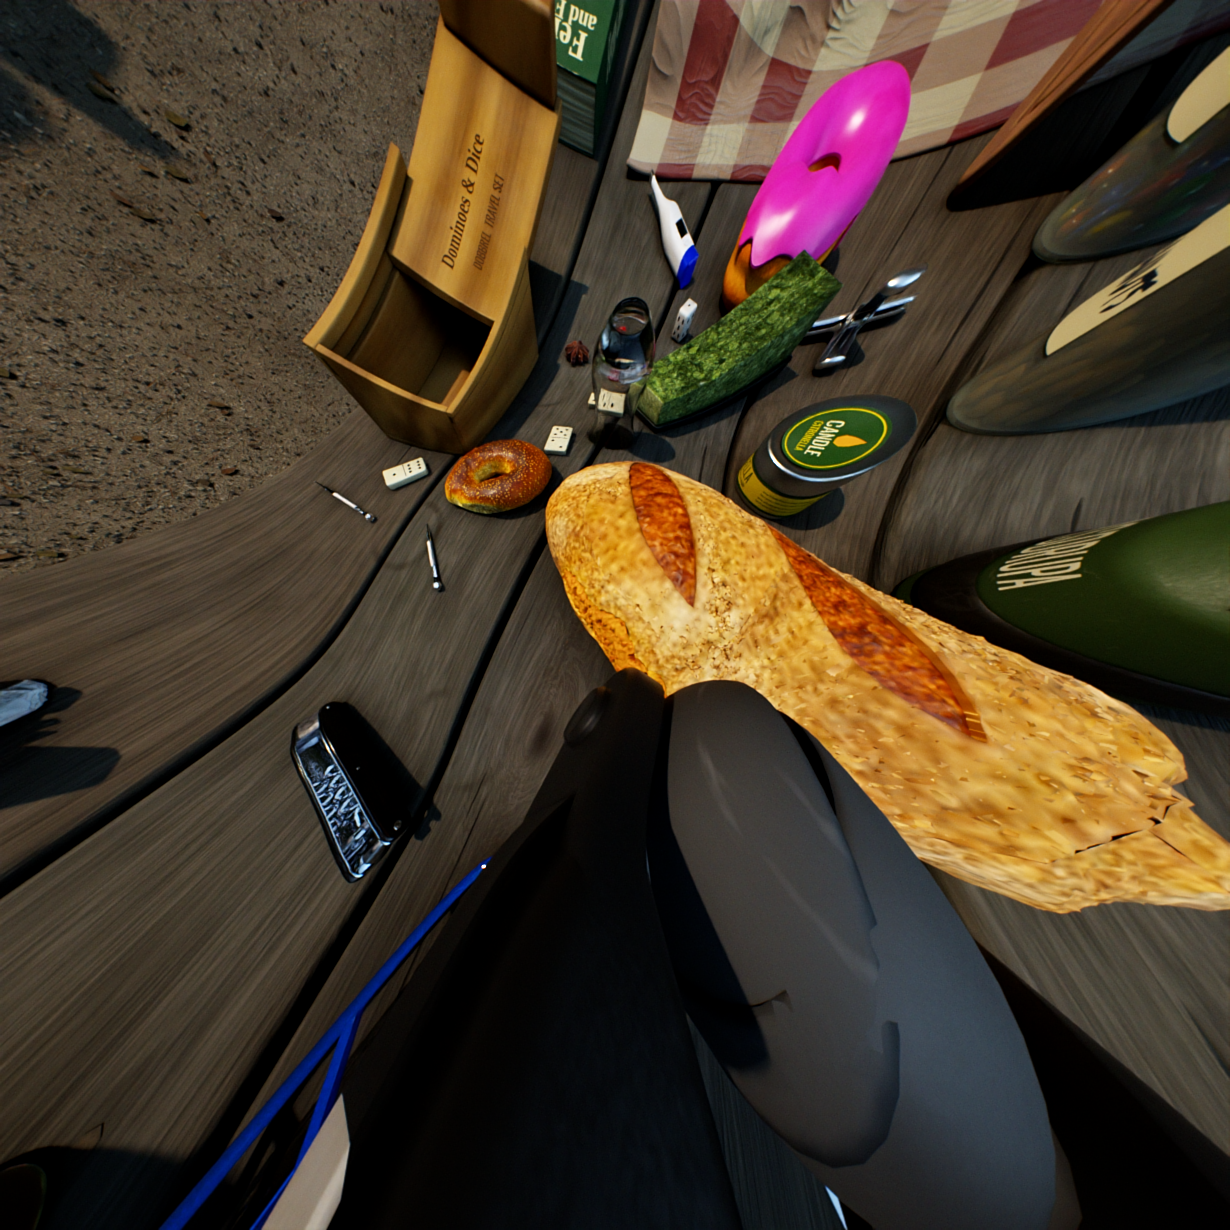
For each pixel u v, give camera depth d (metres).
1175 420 0.244
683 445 0.264
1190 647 0.161
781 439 0.203
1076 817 0.104
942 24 0.366
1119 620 0.164
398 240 0.260
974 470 0.243
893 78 0.292
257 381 1.316
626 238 0.354
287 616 0.204
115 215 1.458
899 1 0.371
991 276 0.296
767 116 0.371
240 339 1.369
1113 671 0.172
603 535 0.136
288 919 0.155
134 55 1.662
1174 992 0.161
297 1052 0.146
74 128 1.536
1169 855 0.108
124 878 0.165
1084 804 0.105
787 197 0.284
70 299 1.330
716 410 0.278
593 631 0.162
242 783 0.172
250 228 1.534
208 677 0.191
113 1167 0.146
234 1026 0.150
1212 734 0.188
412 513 0.240
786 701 0.103
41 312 1.301
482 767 0.172
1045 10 0.354
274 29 1.797
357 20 1.865
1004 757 0.102
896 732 0.101
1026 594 0.175
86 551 1.042
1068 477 0.236
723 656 0.112
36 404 1.193
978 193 0.320
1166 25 0.334
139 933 0.160
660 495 0.133
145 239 1.447
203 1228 0.142
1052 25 0.350
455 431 0.225
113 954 0.159
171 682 0.191
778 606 0.110
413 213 0.267
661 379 0.245
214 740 0.184
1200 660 0.162
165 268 1.421
